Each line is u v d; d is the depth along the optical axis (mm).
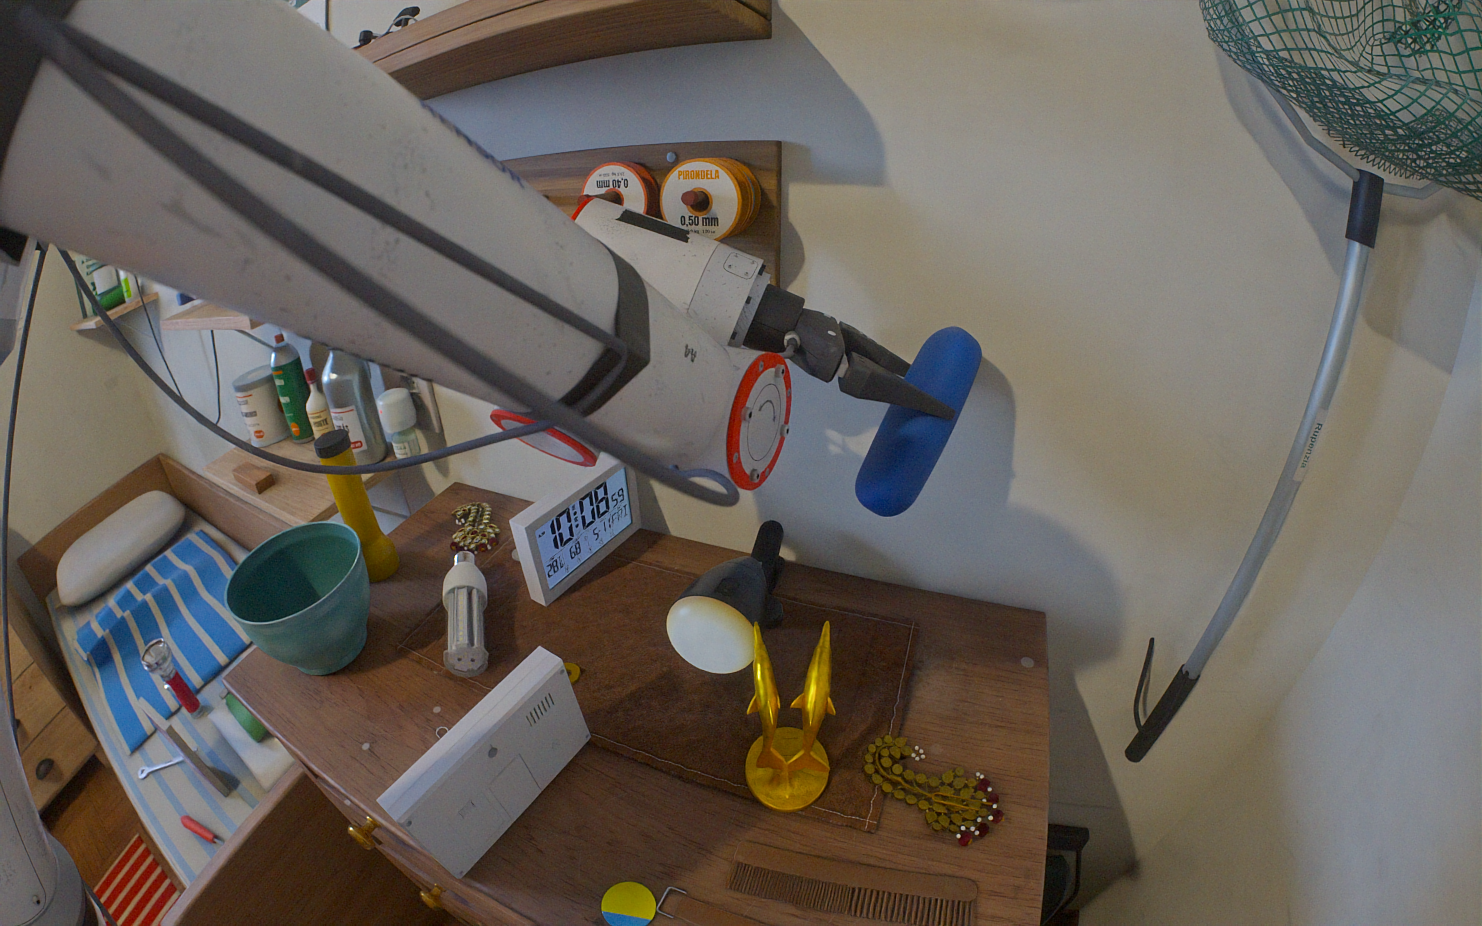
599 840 373
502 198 147
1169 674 558
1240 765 562
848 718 467
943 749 440
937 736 452
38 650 822
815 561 651
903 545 601
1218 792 591
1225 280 363
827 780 412
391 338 141
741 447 314
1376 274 290
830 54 394
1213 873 516
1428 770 224
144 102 52
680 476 141
